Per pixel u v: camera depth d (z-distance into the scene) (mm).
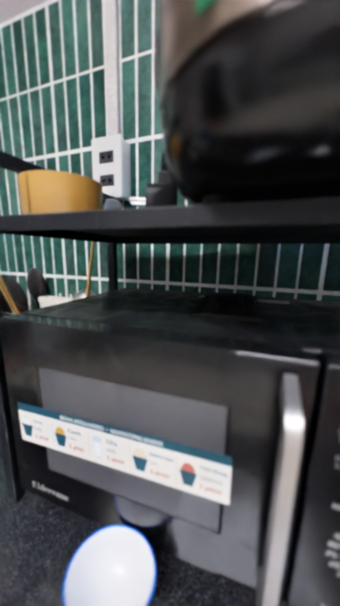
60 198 271
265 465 209
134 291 506
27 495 367
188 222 194
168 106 158
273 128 122
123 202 570
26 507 350
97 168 531
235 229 349
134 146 533
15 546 303
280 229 340
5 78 630
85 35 529
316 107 110
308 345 212
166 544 266
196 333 240
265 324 276
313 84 105
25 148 646
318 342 220
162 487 257
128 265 595
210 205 186
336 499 194
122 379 243
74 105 569
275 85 111
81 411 272
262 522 221
